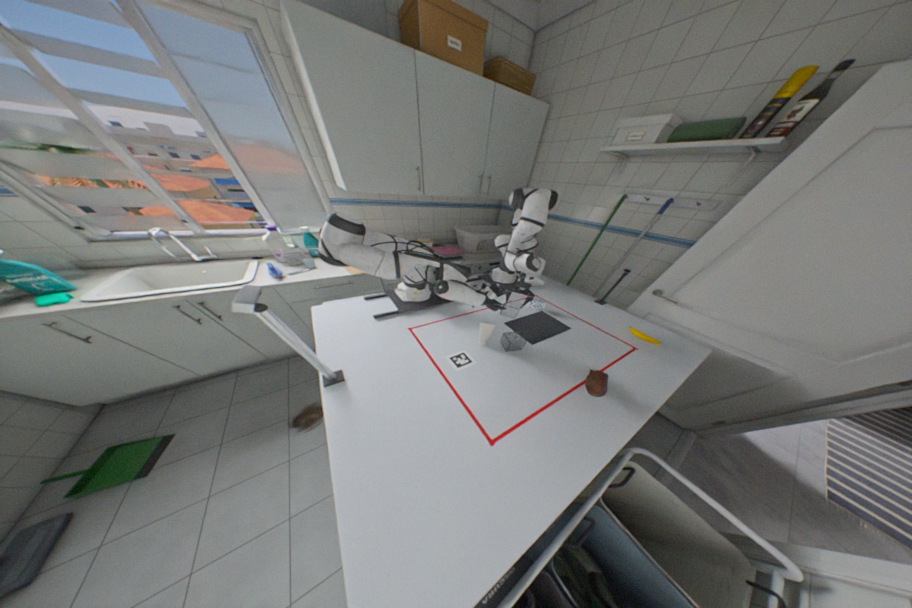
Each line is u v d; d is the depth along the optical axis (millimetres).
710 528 549
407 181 1321
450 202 1867
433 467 491
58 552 773
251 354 1409
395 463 491
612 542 576
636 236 1330
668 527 657
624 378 783
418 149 1229
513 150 1521
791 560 492
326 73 877
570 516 581
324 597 738
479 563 373
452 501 442
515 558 381
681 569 578
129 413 1199
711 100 915
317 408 1314
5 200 874
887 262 673
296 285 1231
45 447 968
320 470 1047
